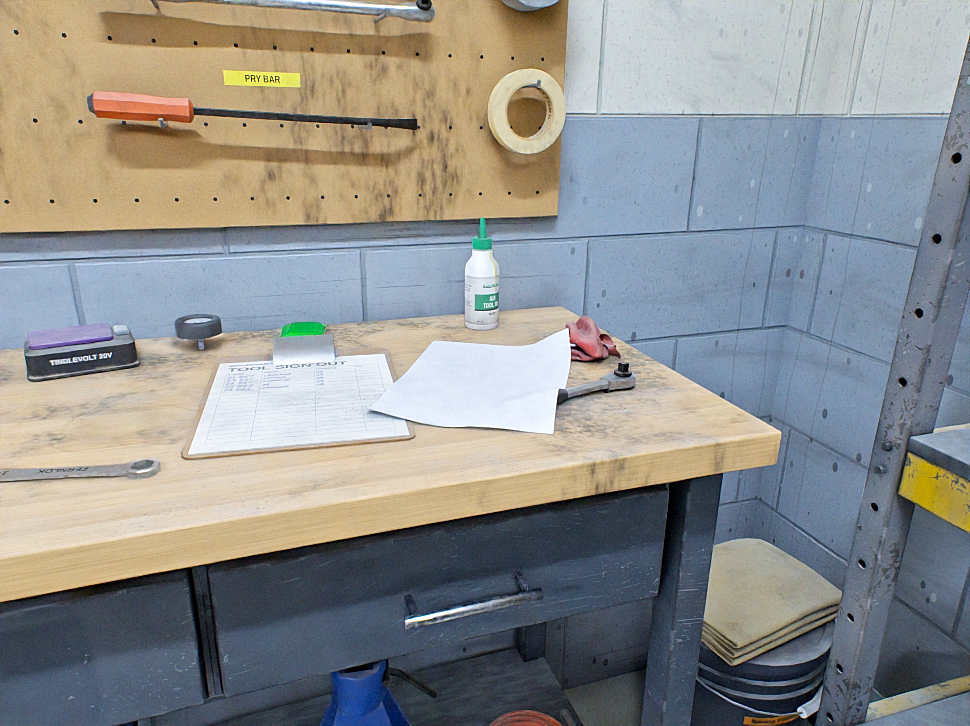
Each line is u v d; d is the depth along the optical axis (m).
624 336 1.344
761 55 1.248
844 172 1.295
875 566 0.820
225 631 0.663
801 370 1.440
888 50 1.193
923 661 1.249
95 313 1.031
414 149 1.081
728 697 1.223
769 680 1.193
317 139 1.031
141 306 1.047
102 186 0.963
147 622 0.635
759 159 1.315
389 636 0.727
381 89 1.038
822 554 1.440
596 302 1.300
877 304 1.256
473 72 1.073
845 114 1.282
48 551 0.550
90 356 0.900
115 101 0.893
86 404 0.815
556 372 0.932
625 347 1.039
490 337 1.078
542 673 1.374
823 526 1.429
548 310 1.231
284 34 0.975
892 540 0.812
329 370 0.919
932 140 1.134
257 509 0.604
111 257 1.014
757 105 1.277
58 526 0.579
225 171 1.006
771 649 1.210
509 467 0.681
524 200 1.166
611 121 1.195
